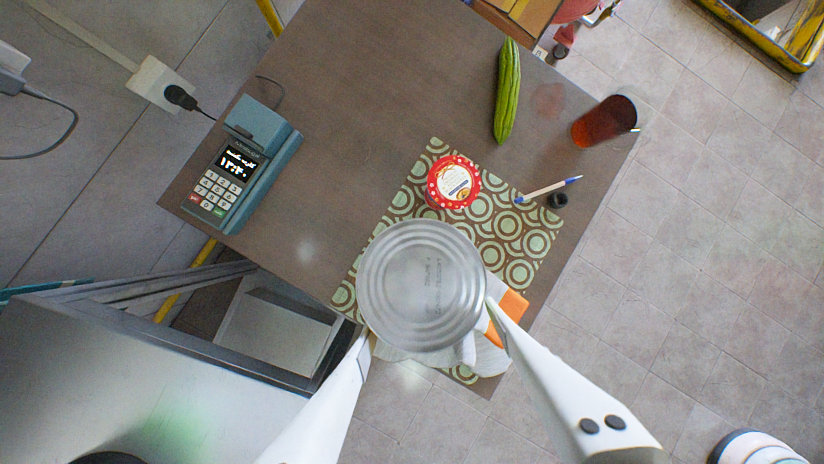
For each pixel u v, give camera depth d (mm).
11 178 409
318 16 431
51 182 454
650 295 1261
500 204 451
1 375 345
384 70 440
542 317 1200
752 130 1351
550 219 460
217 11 534
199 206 375
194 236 858
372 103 436
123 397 359
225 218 379
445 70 451
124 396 359
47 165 437
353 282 420
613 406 71
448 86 451
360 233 427
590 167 474
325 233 421
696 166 1310
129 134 517
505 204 452
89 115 448
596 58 1272
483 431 1154
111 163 518
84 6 376
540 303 456
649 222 1273
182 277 590
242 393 375
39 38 357
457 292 143
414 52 447
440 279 145
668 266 1276
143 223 660
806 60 1366
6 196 416
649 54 1303
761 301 1323
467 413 1149
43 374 350
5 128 375
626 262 1253
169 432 363
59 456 349
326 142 426
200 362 370
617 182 1262
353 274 421
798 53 1414
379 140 435
